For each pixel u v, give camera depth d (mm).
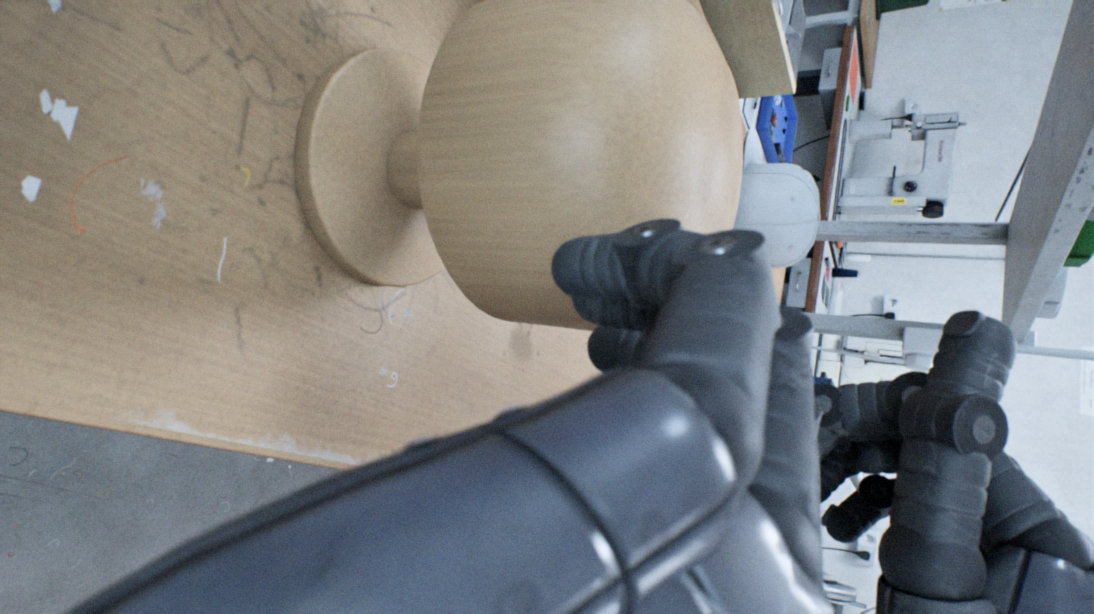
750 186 1103
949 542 150
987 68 3147
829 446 214
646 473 54
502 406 552
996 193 2936
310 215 362
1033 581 148
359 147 372
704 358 68
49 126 259
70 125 264
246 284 338
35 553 999
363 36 392
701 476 55
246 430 344
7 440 957
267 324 350
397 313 435
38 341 261
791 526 71
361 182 375
